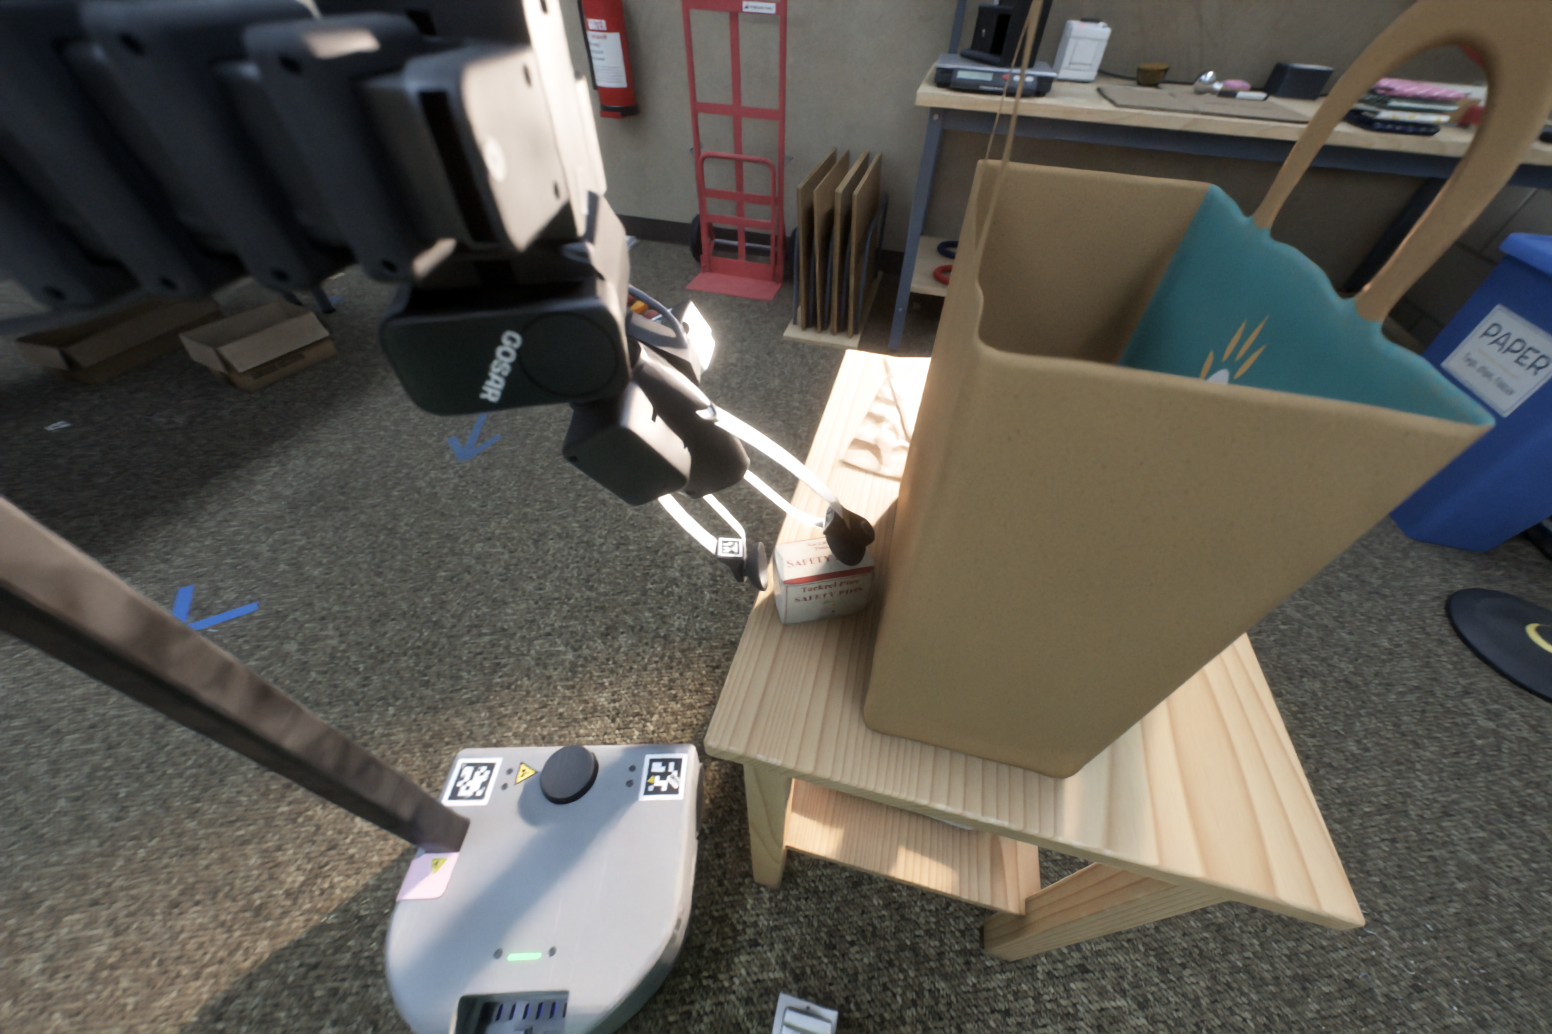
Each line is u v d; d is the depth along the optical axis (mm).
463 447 1457
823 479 567
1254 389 157
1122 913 471
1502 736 1004
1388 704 1040
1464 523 1298
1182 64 1767
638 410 248
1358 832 876
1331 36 1648
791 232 2433
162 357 1700
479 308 164
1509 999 735
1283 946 765
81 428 1441
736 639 1076
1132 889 442
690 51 1835
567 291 174
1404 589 1249
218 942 716
